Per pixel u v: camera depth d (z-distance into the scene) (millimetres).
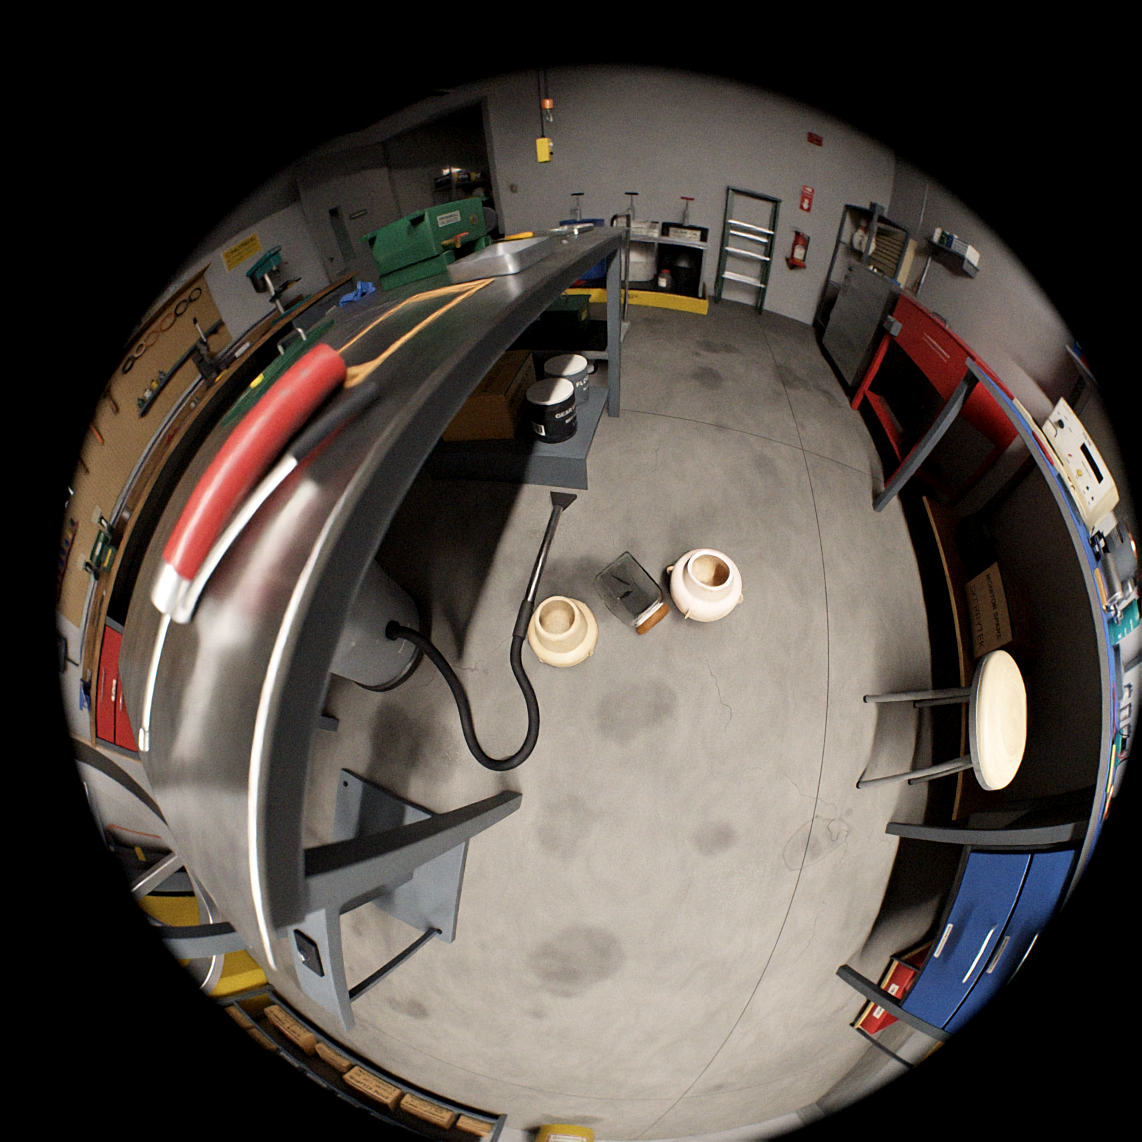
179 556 112
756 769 874
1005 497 687
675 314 1906
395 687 927
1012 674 382
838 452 1338
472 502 1233
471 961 644
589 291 1917
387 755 902
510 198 1332
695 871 772
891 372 1214
